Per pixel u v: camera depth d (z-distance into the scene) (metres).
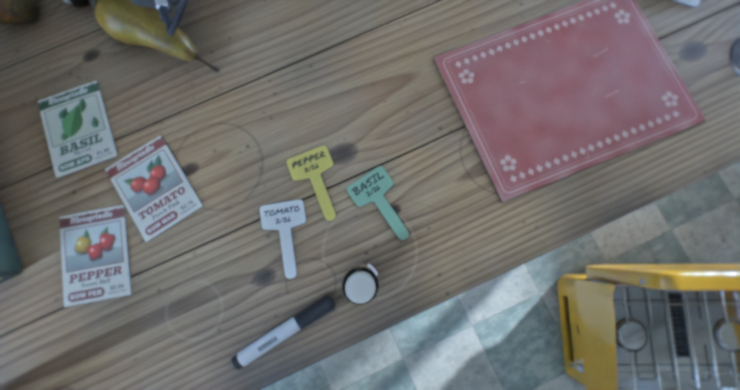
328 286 0.493
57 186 0.523
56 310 0.496
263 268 0.498
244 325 0.486
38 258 0.506
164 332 0.487
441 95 0.534
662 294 1.071
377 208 0.509
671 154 0.513
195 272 0.499
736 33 0.541
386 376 1.170
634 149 0.512
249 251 0.502
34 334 0.490
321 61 0.547
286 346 0.481
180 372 0.478
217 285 0.496
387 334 1.191
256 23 0.559
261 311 0.489
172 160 0.524
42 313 0.494
